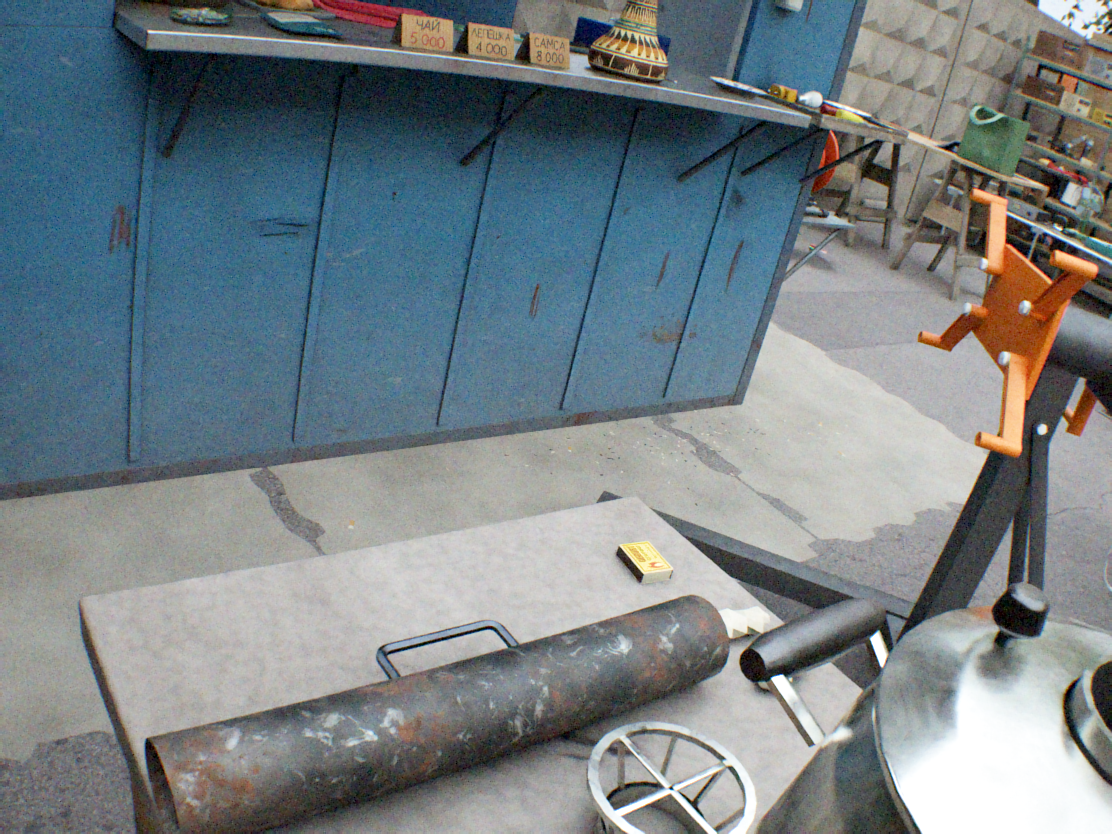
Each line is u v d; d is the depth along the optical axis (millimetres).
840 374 3417
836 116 2222
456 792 659
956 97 6464
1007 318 1410
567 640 727
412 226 1956
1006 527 1507
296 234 1810
